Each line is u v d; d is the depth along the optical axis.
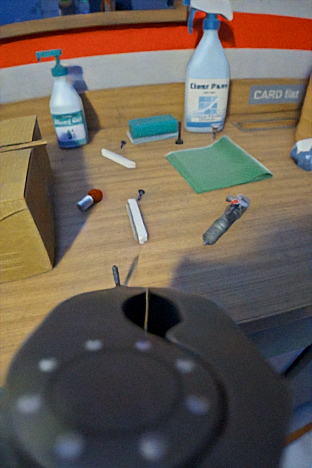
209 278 0.308
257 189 0.439
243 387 0.053
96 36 0.537
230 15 0.467
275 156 0.524
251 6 0.550
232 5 0.543
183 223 0.381
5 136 0.358
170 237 0.361
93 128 0.652
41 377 0.053
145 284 0.305
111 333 0.074
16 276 0.310
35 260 0.303
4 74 0.543
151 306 0.125
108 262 0.331
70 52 0.547
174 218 0.390
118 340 0.071
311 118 0.511
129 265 0.326
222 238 0.356
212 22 0.473
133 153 0.549
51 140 0.617
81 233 0.373
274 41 0.612
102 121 0.646
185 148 0.559
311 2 0.555
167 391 0.051
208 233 0.336
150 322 0.127
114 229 0.377
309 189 0.436
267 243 0.347
